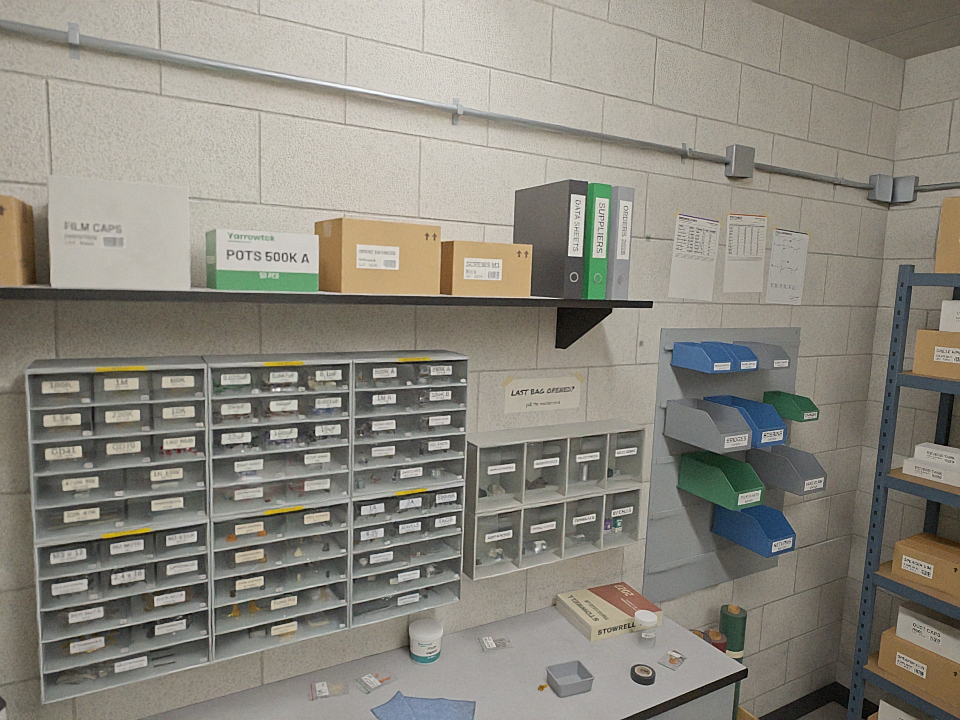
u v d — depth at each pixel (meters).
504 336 1.828
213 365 1.309
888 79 2.594
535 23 1.752
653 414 2.165
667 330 2.137
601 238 1.624
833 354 2.641
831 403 2.678
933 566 2.247
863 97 2.526
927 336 2.246
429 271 1.452
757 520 2.364
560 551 1.868
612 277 1.658
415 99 1.582
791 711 2.813
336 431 1.459
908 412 2.662
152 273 1.158
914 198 2.599
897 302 2.268
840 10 2.196
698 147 2.115
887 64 2.578
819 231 2.492
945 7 2.144
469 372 1.785
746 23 2.154
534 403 1.908
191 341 1.420
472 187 1.719
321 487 1.458
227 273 1.238
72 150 1.268
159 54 1.299
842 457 2.769
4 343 1.252
